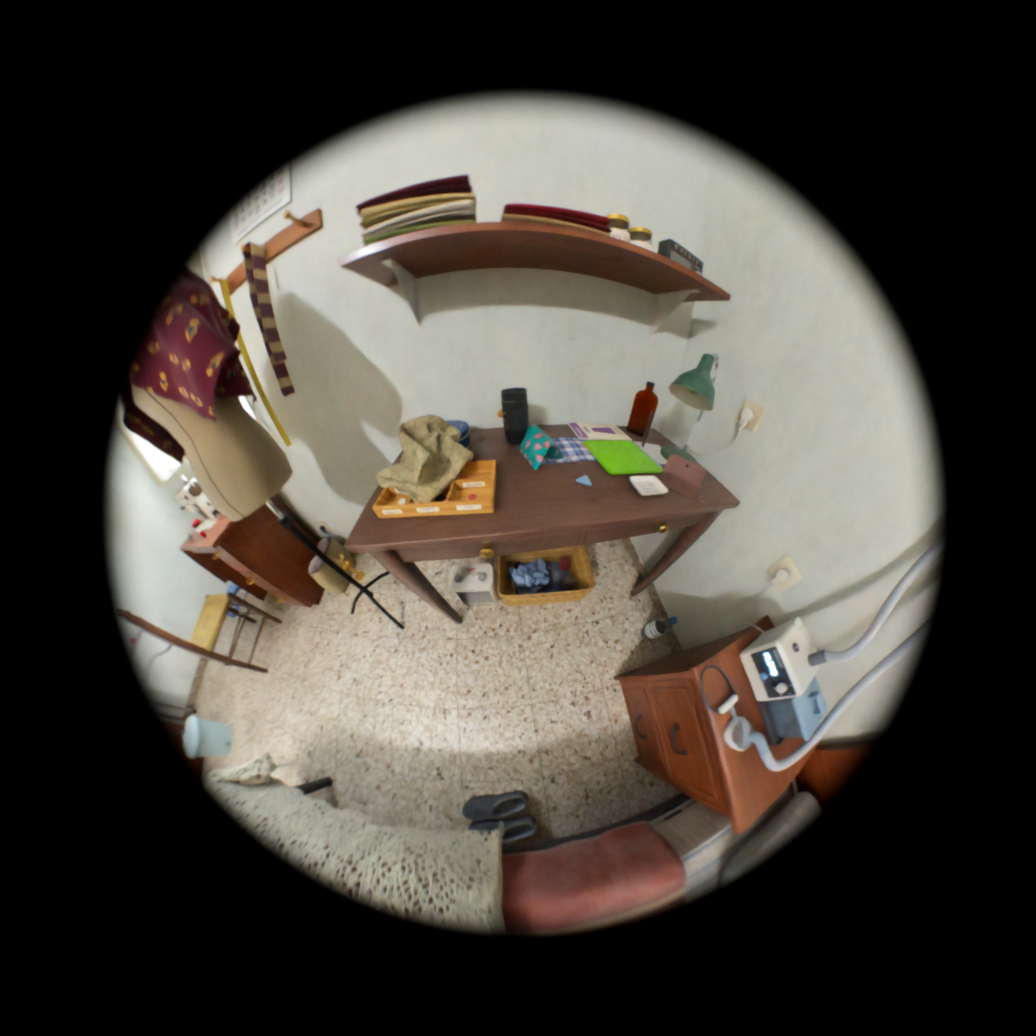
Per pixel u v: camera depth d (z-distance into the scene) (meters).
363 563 1.107
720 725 0.179
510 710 0.614
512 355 0.540
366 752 0.382
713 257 0.205
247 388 0.170
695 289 0.251
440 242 0.180
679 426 0.669
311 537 0.887
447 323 0.434
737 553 0.462
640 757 0.380
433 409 0.629
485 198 0.165
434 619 0.897
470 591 0.827
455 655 0.777
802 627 0.175
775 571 0.315
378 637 0.790
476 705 0.623
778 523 0.317
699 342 0.440
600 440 0.611
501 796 0.333
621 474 0.481
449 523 0.365
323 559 0.565
